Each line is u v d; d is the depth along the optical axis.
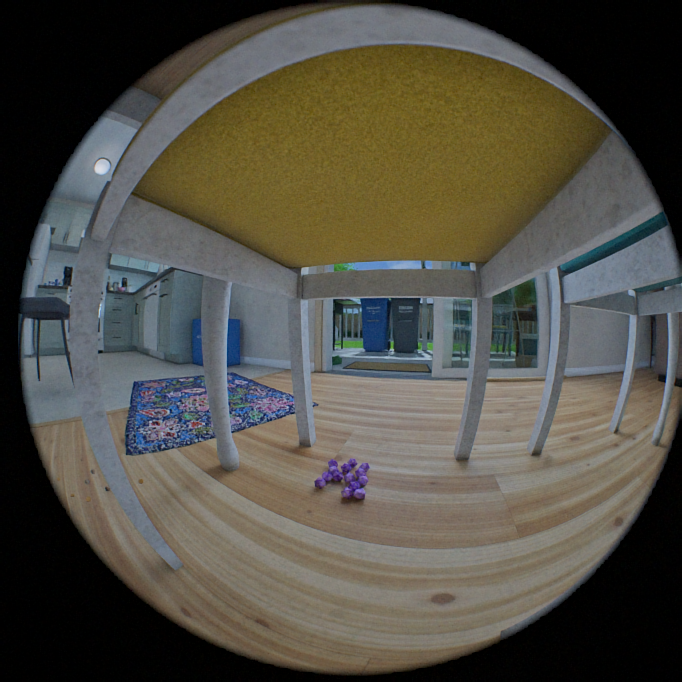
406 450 0.474
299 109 0.069
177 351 1.431
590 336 0.890
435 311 1.319
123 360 1.206
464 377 1.263
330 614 0.070
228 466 0.330
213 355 0.324
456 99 0.051
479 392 0.372
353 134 0.097
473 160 0.106
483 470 0.337
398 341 3.326
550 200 0.111
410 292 0.390
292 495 0.298
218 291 0.322
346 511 0.268
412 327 3.248
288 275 0.400
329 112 0.076
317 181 0.153
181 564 0.071
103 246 0.065
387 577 0.131
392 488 0.329
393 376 1.428
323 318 1.548
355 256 0.338
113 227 0.069
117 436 0.258
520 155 0.077
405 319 3.271
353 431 0.595
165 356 1.556
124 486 0.066
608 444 0.188
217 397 0.329
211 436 0.452
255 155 0.103
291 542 0.187
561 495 0.162
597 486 0.109
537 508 0.169
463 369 1.266
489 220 0.190
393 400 0.902
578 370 0.932
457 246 0.276
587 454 0.218
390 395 0.982
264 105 0.059
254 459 0.397
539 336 1.082
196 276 1.590
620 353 0.718
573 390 0.688
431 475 0.358
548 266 0.141
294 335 0.456
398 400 0.900
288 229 0.234
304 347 0.466
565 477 0.200
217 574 0.088
